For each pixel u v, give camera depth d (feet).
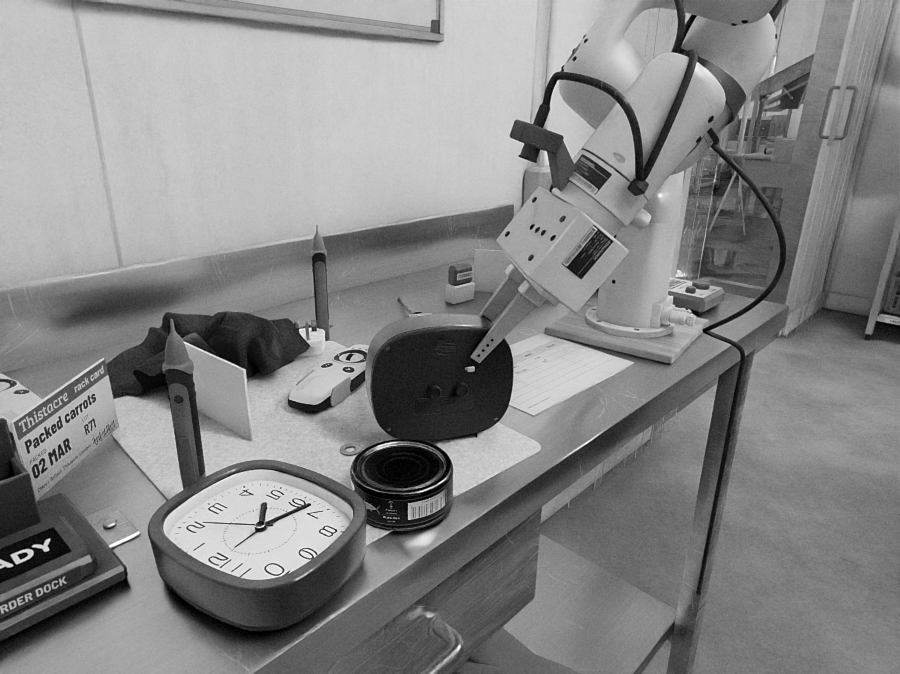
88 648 1.264
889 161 11.915
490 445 1.995
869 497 6.892
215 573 1.257
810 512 6.613
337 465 1.872
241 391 1.945
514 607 2.112
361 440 2.010
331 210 3.575
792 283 11.240
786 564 5.864
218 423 2.099
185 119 2.866
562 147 1.730
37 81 2.436
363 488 1.591
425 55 3.795
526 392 2.368
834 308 13.055
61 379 2.423
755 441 7.964
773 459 7.572
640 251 2.754
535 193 1.992
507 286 1.981
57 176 2.559
